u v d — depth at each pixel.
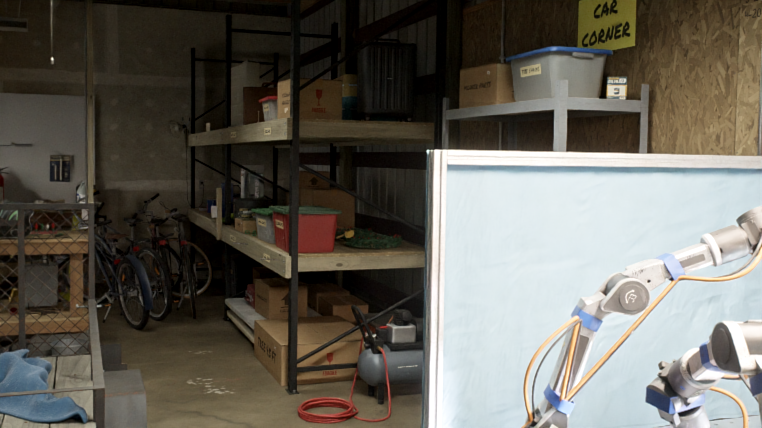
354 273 7.886
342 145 7.424
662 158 1.939
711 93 3.286
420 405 4.976
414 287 6.576
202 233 9.868
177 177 9.727
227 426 4.534
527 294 1.882
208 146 9.831
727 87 3.205
